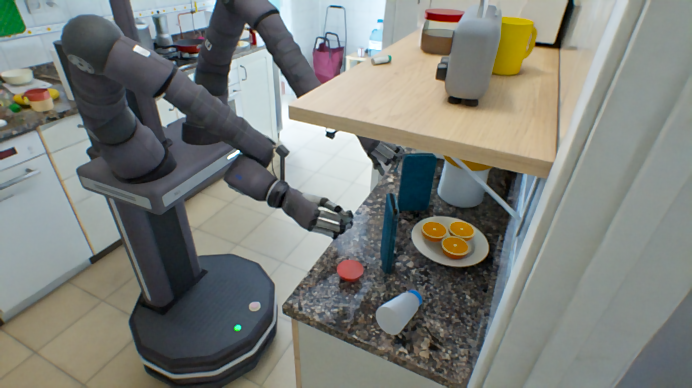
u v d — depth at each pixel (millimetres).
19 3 1941
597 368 439
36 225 1758
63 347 1718
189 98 708
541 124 547
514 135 513
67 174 1825
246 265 1826
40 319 1839
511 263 617
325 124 572
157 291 1535
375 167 987
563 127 490
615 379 450
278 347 1747
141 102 1138
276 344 1759
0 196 1597
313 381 949
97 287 2014
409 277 914
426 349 753
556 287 410
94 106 795
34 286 1823
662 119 295
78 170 1105
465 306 845
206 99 732
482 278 917
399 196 1112
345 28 4442
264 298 1662
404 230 1062
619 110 305
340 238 1027
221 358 1437
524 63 829
